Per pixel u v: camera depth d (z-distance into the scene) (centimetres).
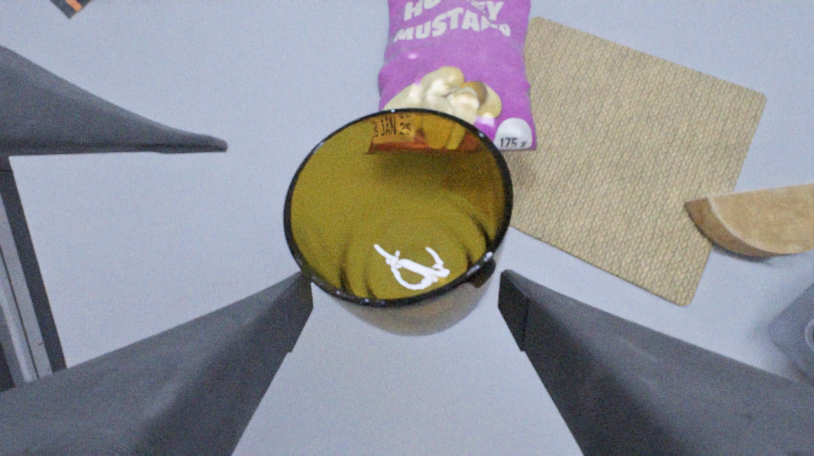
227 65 41.9
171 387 5.1
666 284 31.4
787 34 36.2
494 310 32.6
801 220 29.1
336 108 39.1
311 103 39.6
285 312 9.0
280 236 36.3
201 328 6.9
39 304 13.2
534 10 39.7
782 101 34.6
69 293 37.0
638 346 6.0
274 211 37.0
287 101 39.9
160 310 35.6
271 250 36.0
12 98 9.7
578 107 36.0
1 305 11.5
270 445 31.7
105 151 11.5
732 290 31.1
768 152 33.6
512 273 10.6
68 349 35.6
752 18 37.0
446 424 30.8
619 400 5.2
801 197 29.5
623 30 38.1
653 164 34.0
